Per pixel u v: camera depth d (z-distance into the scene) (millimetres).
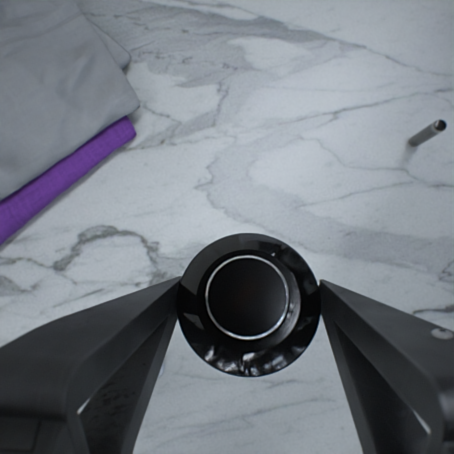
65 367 72
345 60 325
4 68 292
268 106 321
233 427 298
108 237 310
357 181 316
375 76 324
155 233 311
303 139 319
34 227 311
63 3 327
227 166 316
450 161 318
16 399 70
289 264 129
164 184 315
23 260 308
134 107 299
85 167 301
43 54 298
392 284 309
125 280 308
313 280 131
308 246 311
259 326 114
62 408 69
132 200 313
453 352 78
